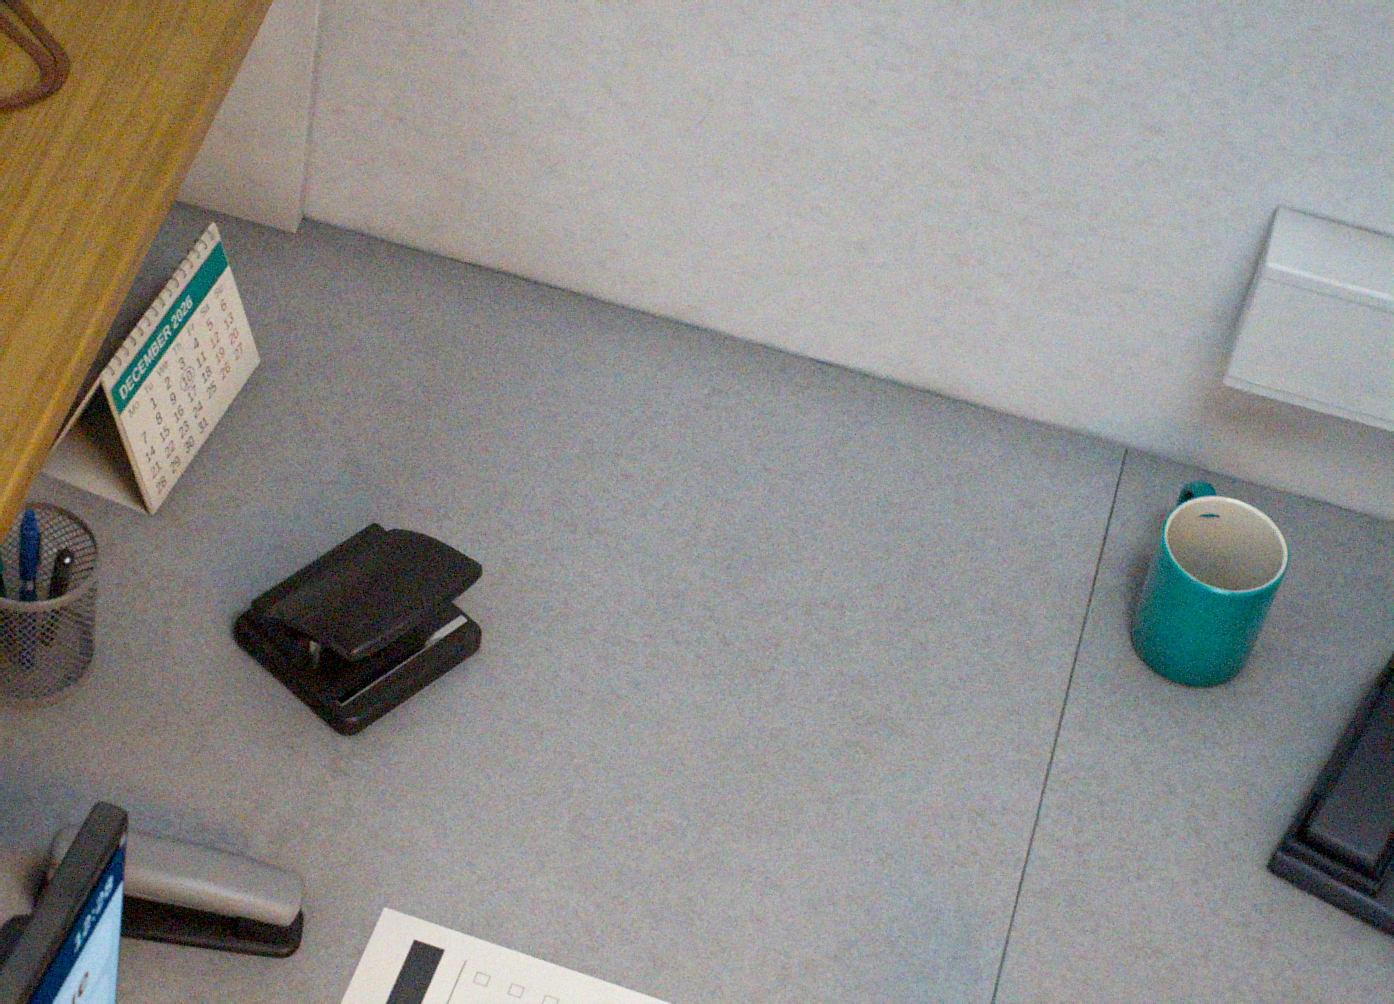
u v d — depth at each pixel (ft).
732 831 7.854
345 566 7.954
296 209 8.697
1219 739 8.182
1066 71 8.011
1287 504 8.641
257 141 8.579
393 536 8.020
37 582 7.666
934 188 8.317
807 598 8.275
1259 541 8.214
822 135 8.287
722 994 7.597
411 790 7.810
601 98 8.362
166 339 8.127
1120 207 8.231
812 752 8.011
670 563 8.285
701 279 8.664
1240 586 8.319
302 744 7.846
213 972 7.469
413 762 7.855
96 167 7.135
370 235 8.811
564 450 8.450
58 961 5.740
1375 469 8.582
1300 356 8.151
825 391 8.669
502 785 7.849
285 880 7.454
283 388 8.453
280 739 7.847
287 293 8.636
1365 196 8.054
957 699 8.154
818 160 8.339
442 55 8.384
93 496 8.186
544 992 7.540
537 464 8.413
